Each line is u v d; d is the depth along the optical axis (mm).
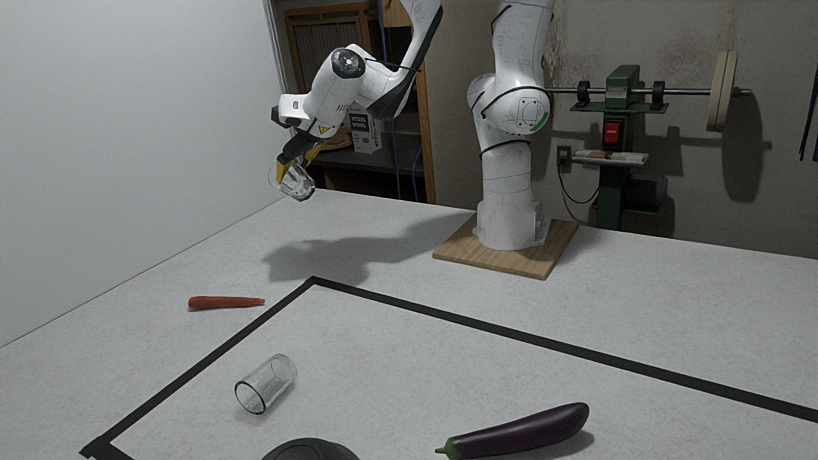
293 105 1049
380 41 2694
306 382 892
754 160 2300
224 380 919
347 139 2685
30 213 1091
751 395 769
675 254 1148
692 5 2170
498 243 1211
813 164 2194
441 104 2195
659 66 2330
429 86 2086
